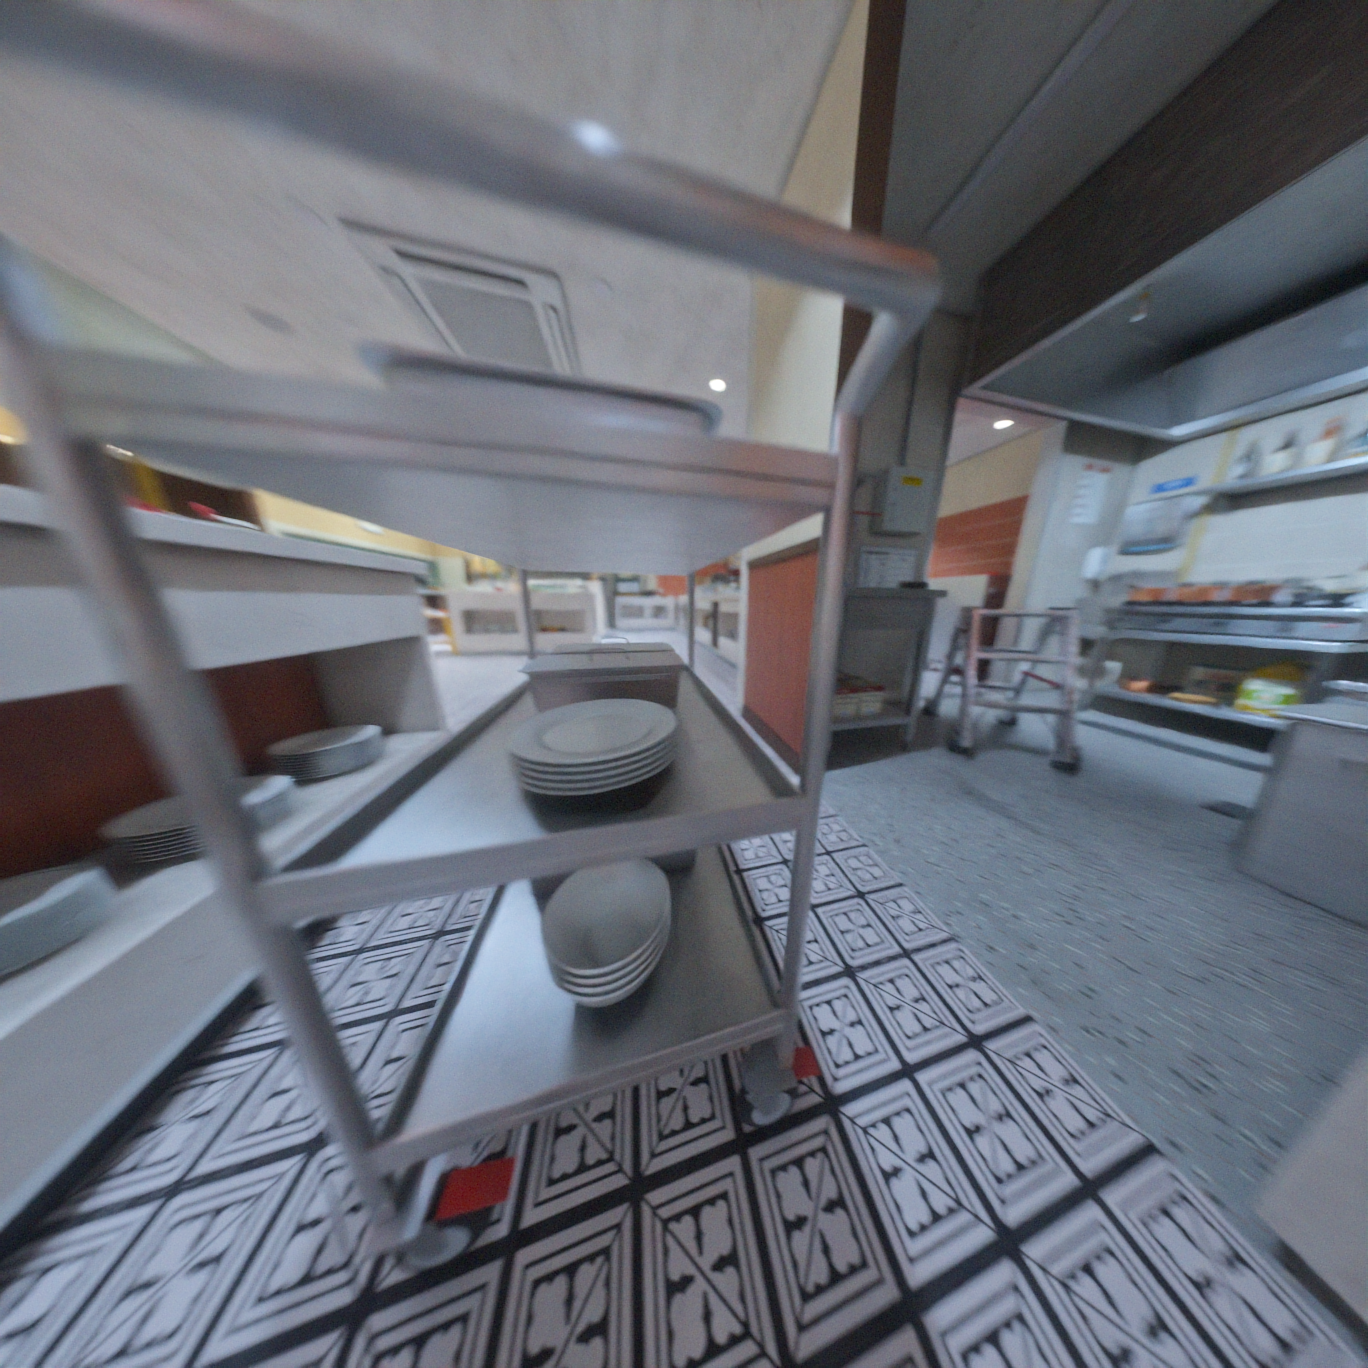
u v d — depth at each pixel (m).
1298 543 1.936
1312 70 0.869
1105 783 1.408
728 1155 0.451
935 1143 0.463
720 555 0.558
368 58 0.116
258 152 1.246
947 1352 0.334
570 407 0.300
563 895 0.485
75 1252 0.380
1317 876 0.832
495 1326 0.344
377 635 0.888
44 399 0.160
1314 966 0.698
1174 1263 0.381
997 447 3.471
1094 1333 0.344
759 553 1.771
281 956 0.251
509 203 0.142
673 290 1.781
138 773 0.654
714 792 0.388
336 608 0.769
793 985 0.413
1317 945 0.742
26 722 0.537
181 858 0.585
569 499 0.256
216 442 0.175
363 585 0.849
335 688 1.055
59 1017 0.383
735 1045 0.410
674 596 9.150
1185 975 0.678
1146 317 1.876
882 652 2.358
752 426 1.780
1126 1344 0.339
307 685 0.999
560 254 1.602
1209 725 2.112
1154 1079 0.529
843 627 1.422
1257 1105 0.502
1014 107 1.111
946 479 4.040
